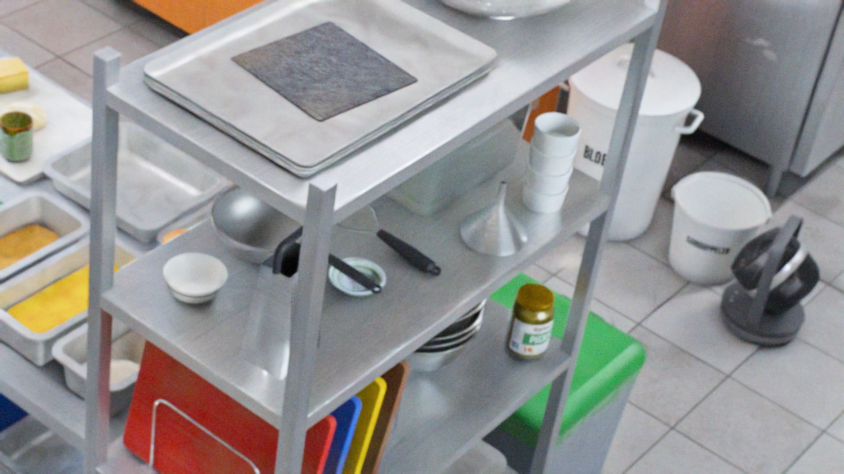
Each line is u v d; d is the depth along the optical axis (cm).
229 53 265.9
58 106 396.6
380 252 298.7
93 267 278.8
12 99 396.5
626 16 293.5
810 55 528.8
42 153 381.7
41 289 339.8
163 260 289.7
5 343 334.6
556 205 313.1
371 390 287.8
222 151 248.1
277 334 266.5
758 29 536.5
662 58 524.1
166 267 281.4
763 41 537.2
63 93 401.0
